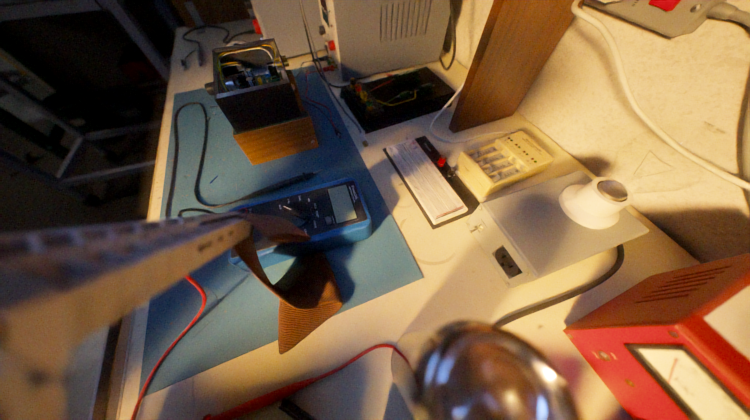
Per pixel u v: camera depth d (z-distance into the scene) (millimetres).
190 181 369
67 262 76
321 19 506
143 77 1359
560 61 371
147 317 264
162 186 367
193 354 242
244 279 284
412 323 257
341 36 438
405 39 486
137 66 1339
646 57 284
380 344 244
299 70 549
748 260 187
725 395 142
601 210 238
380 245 305
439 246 305
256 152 367
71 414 242
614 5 276
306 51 570
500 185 334
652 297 209
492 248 276
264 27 500
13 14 669
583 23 329
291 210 275
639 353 178
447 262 294
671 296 193
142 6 1450
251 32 612
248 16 722
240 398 224
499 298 269
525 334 249
